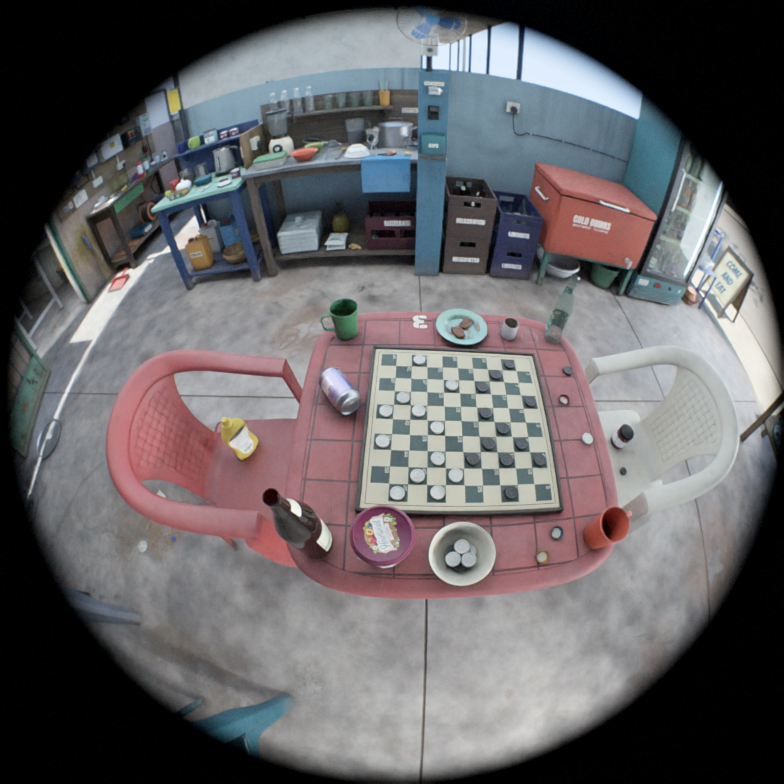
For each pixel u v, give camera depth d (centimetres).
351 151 164.7
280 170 167.9
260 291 227.7
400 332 100.7
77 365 195.7
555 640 103.6
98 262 246.4
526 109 170.0
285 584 121.6
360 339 99.3
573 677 91.4
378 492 72.2
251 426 116.6
